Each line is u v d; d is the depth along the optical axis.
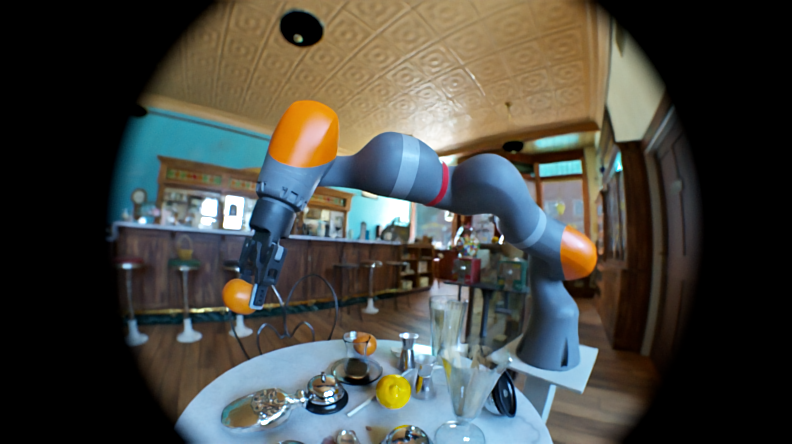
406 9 1.827
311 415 0.260
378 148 0.375
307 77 2.985
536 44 2.034
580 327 2.230
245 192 4.120
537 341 0.576
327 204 5.772
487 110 3.833
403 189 0.403
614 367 1.212
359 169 0.410
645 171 1.388
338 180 0.450
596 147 4.011
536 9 1.529
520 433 0.225
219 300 1.964
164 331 1.320
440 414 0.289
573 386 0.413
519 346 0.649
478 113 3.977
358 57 2.646
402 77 3.113
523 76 2.714
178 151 3.029
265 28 1.858
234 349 1.458
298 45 1.444
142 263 1.108
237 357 1.354
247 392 0.273
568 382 0.435
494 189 0.411
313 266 2.931
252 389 0.285
